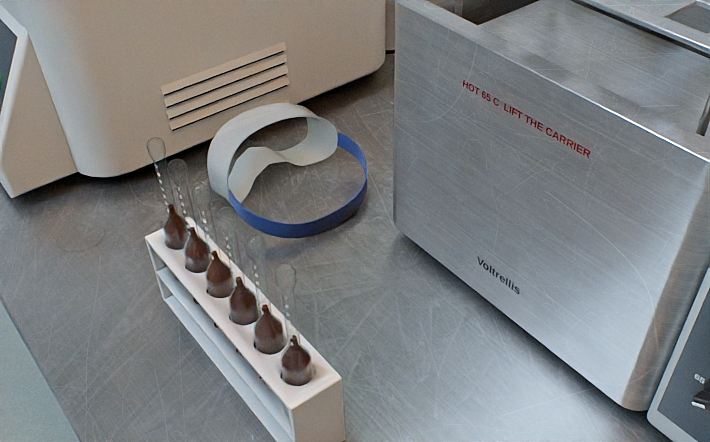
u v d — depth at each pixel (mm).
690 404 544
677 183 464
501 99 561
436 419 623
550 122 530
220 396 646
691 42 452
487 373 657
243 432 619
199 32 820
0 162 803
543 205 575
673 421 567
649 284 521
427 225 725
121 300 735
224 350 631
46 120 809
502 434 611
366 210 828
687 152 448
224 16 828
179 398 646
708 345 506
